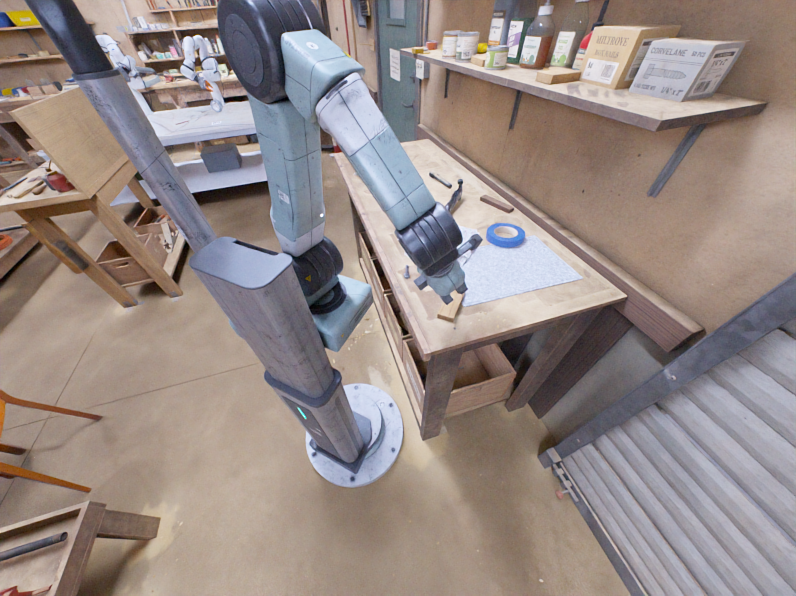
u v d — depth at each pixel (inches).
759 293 22.11
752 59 19.70
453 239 14.18
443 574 40.56
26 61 145.92
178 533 45.35
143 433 56.70
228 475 50.72
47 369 68.58
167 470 51.79
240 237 105.09
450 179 53.00
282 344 21.22
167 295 84.90
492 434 53.23
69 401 62.40
